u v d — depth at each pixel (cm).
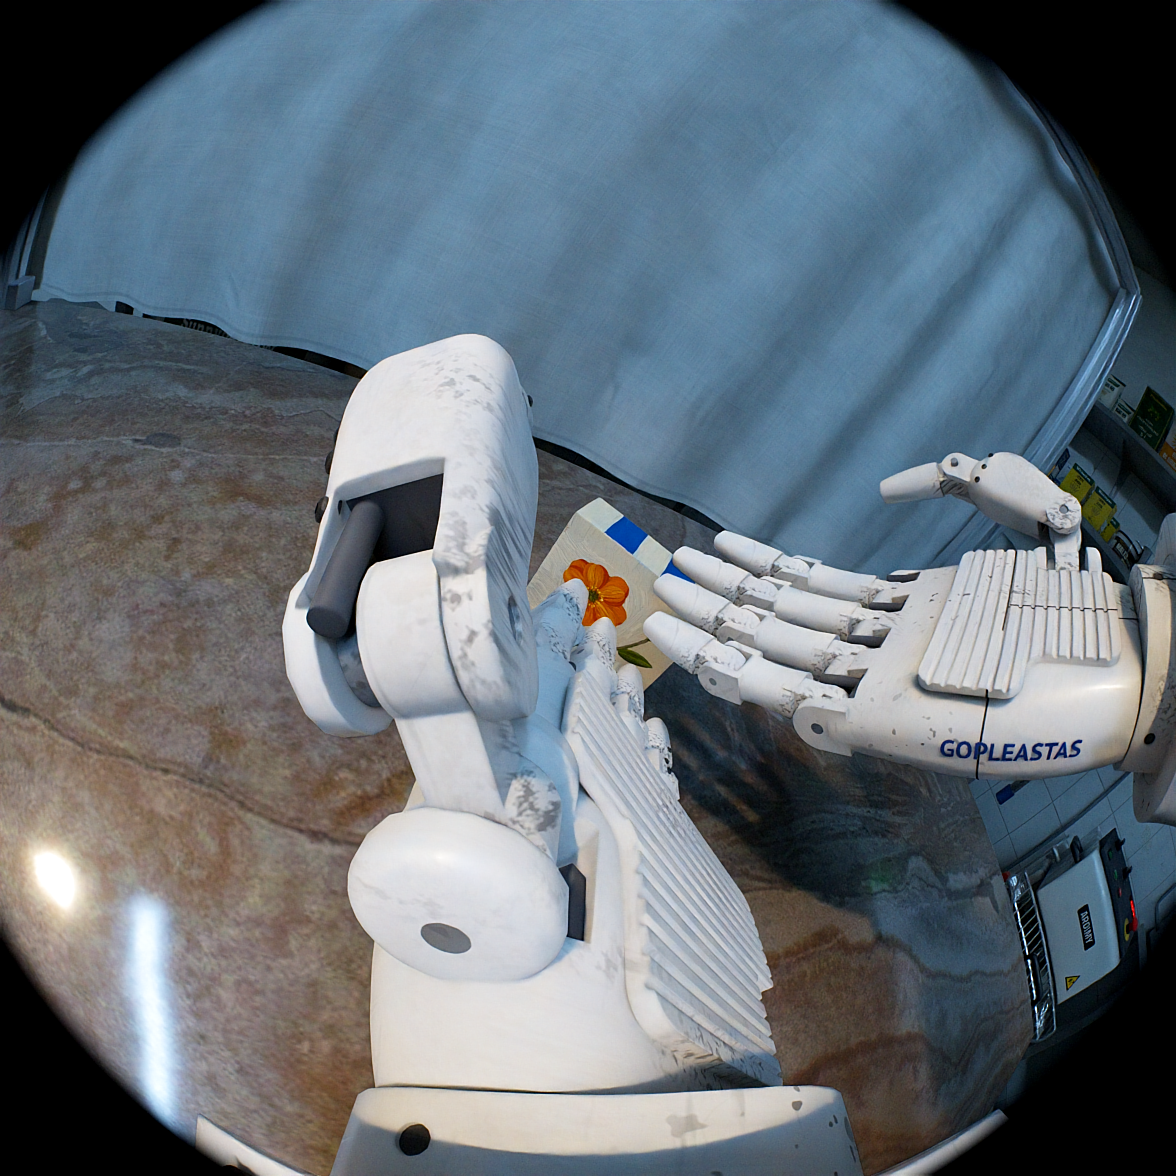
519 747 5.0
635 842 5.3
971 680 8.2
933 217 31.5
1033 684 7.2
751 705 35.8
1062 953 37.6
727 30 17.7
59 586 12.8
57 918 5.3
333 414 33.8
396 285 36.5
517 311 38.5
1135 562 74.0
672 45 19.8
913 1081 14.0
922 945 25.1
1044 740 6.7
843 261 36.5
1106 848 42.4
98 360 21.5
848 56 17.9
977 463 13.5
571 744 5.6
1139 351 68.2
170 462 21.6
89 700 11.7
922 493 15.7
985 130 19.0
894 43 13.7
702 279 39.3
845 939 23.0
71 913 6.0
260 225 27.4
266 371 33.0
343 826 15.8
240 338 33.9
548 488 42.7
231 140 19.4
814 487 58.3
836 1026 17.4
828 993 19.3
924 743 9.1
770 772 31.3
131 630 14.8
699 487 56.6
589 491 46.6
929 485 15.3
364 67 17.9
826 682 12.4
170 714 14.1
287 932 11.7
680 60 21.1
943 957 24.8
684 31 18.4
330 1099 7.4
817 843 28.4
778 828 27.7
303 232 29.1
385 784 18.1
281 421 29.9
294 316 35.5
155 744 12.9
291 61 14.9
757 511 57.8
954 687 8.4
